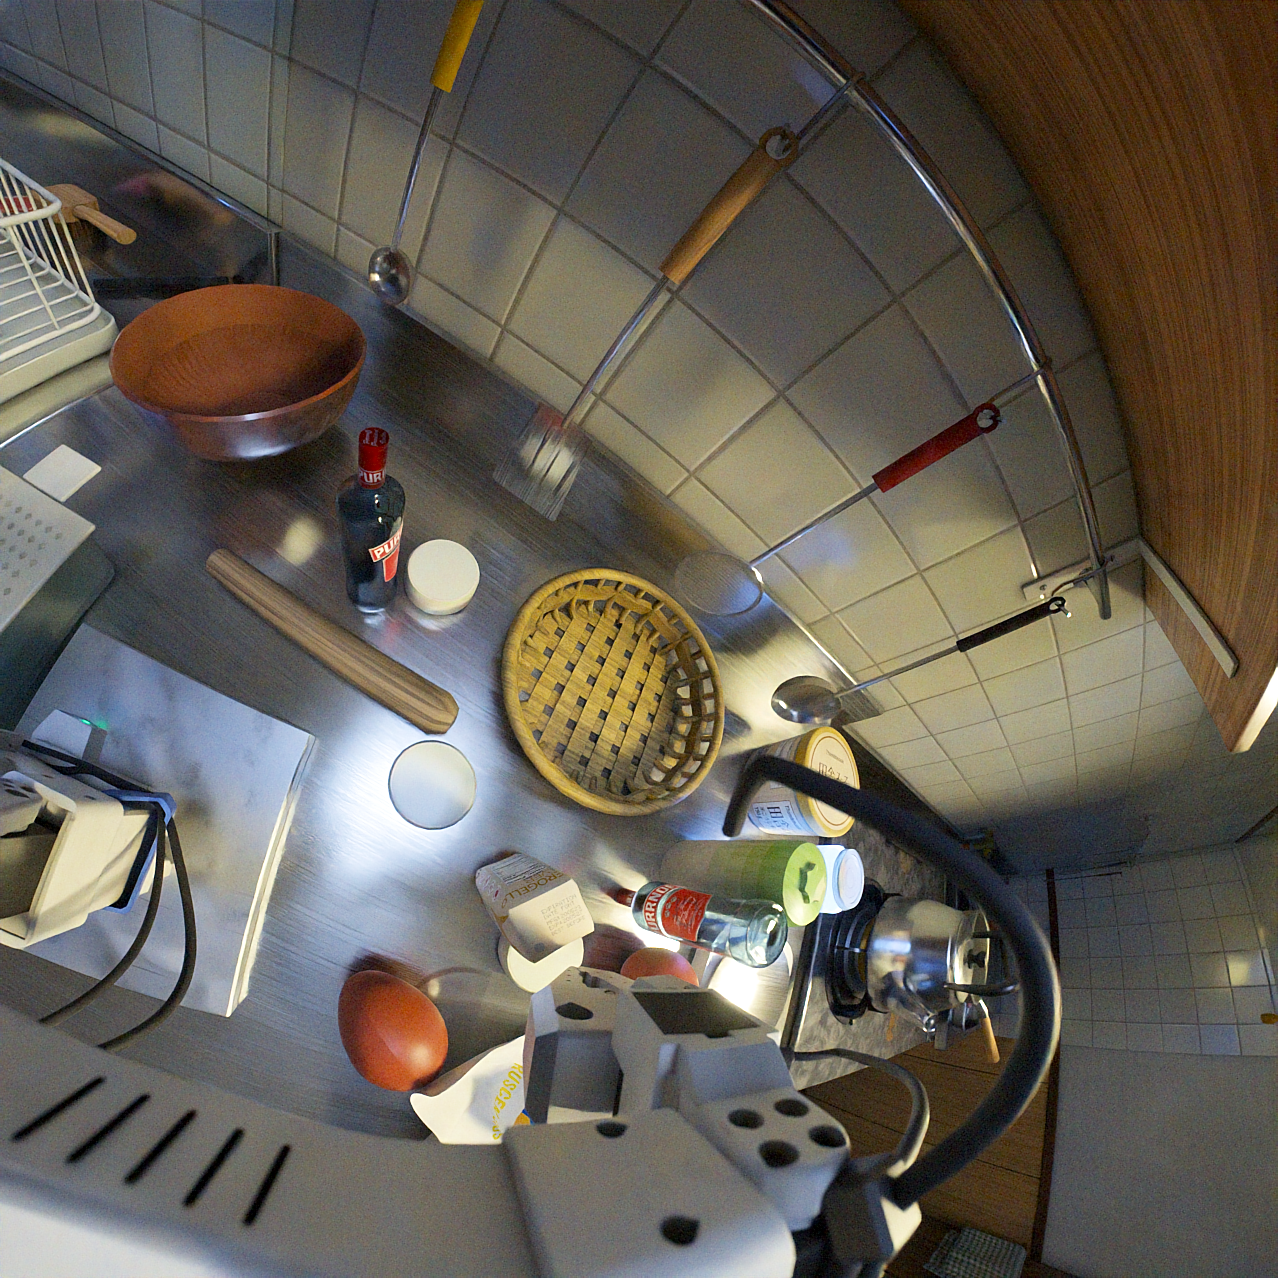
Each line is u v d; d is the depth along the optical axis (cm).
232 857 12.8
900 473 20.3
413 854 20.8
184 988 5.3
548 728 30.0
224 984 9.9
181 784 12.1
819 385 23.0
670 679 39.7
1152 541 17.8
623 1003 7.9
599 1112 6.5
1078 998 63.6
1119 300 8.8
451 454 32.4
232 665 16.7
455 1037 17.0
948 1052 83.3
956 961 31.6
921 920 37.7
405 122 10.9
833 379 22.3
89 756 8.5
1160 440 11.8
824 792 5.1
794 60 7.4
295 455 22.3
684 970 23.8
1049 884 93.7
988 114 6.5
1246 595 9.0
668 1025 6.5
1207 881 49.9
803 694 44.7
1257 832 41.2
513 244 18.7
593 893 27.4
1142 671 28.4
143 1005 7.0
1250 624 9.2
